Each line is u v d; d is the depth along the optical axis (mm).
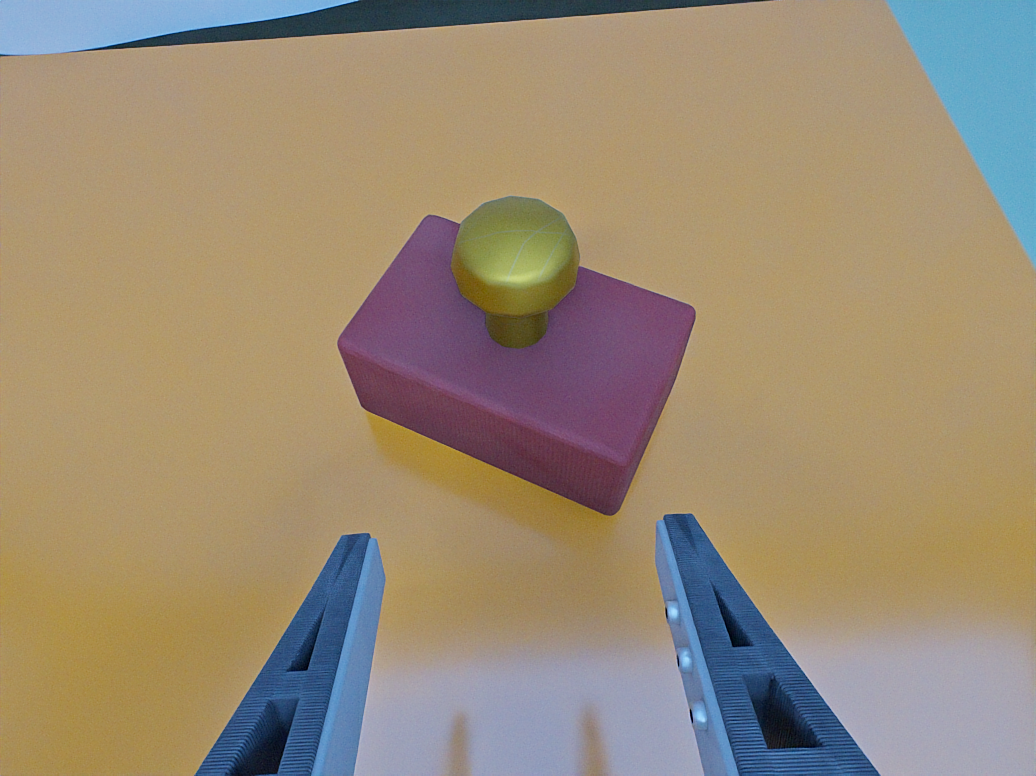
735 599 89
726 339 229
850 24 303
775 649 82
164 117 287
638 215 255
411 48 304
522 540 198
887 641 183
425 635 187
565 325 189
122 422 220
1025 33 297
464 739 175
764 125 275
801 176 262
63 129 285
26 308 242
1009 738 172
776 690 80
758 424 214
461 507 203
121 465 213
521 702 178
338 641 88
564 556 196
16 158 278
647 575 193
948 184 258
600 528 199
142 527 203
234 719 80
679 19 308
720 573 93
